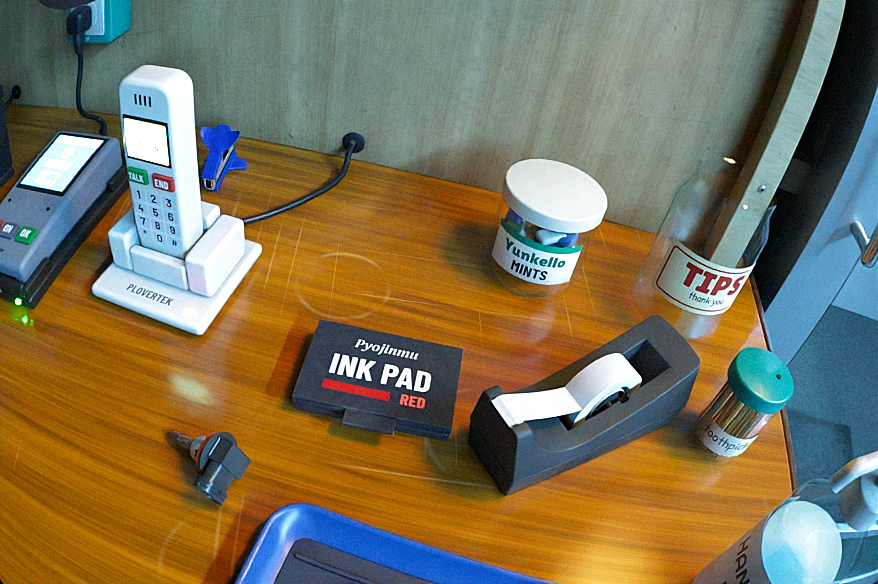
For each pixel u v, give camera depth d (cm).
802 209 53.6
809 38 39.7
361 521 33.7
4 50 55.3
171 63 55.5
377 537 31.8
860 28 41.7
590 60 49.0
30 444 31.8
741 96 47.9
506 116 54.1
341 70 53.7
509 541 34.1
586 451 36.8
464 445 38.6
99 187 47.0
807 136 55.7
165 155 35.5
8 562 24.6
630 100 50.7
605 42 47.7
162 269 41.2
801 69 41.8
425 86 53.5
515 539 34.3
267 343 41.9
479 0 47.3
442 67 52.0
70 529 28.7
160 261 40.8
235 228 42.9
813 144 53.5
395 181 58.4
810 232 51.2
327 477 35.4
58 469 31.3
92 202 46.4
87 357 37.9
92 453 32.9
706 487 38.5
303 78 54.9
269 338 42.3
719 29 44.4
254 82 55.9
